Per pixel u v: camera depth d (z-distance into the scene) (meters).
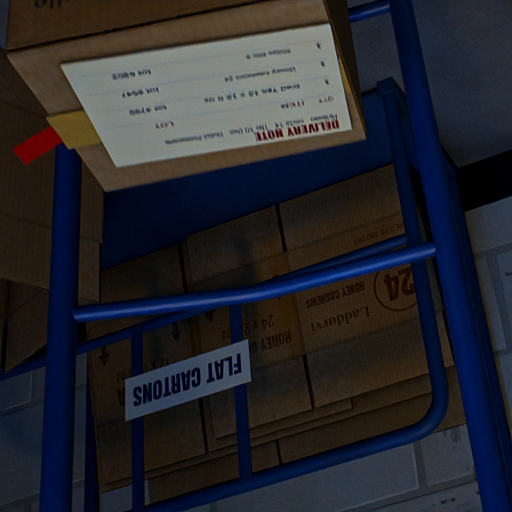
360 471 1.860
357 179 1.995
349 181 1.999
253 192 1.987
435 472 1.814
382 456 1.859
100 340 1.766
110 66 0.796
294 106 0.873
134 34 0.779
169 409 1.970
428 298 1.595
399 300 1.893
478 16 1.735
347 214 1.978
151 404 1.664
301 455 1.879
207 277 2.024
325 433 1.881
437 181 0.996
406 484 1.820
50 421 0.890
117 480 1.960
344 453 1.516
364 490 1.841
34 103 1.597
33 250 1.467
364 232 1.956
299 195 2.023
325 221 1.987
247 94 0.850
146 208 1.969
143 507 1.584
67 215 1.003
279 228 2.013
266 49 0.811
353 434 1.865
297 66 0.833
